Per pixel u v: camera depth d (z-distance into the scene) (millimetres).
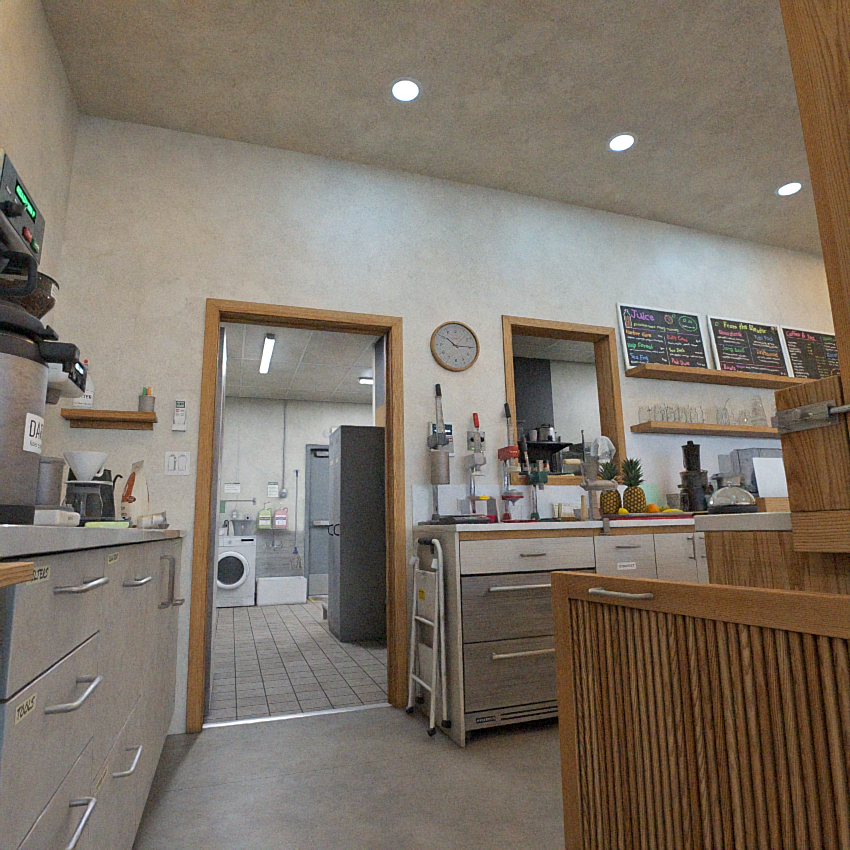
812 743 705
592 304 3725
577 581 1125
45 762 704
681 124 3057
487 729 2500
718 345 3991
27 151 2206
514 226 3634
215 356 2852
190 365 2820
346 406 8206
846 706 667
